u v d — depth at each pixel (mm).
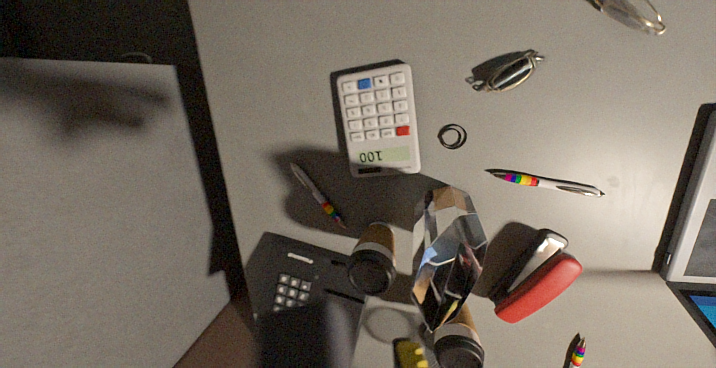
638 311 381
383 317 490
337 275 446
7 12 1336
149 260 505
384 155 367
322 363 65
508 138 343
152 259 511
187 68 570
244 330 653
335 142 397
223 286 710
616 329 397
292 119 400
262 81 390
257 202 466
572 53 299
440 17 315
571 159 335
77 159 389
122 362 462
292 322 72
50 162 360
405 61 339
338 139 394
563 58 302
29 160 339
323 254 451
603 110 310
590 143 324
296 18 351
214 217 667
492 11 302
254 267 520
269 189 451
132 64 459
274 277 465
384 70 337
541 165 345
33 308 348
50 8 1272
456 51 323
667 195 325
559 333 421
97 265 420
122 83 445
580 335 414
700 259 325
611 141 319
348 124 367
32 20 1318
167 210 538
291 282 456
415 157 359
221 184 687
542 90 317
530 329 430
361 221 432
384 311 484
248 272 528
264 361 67
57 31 1307
